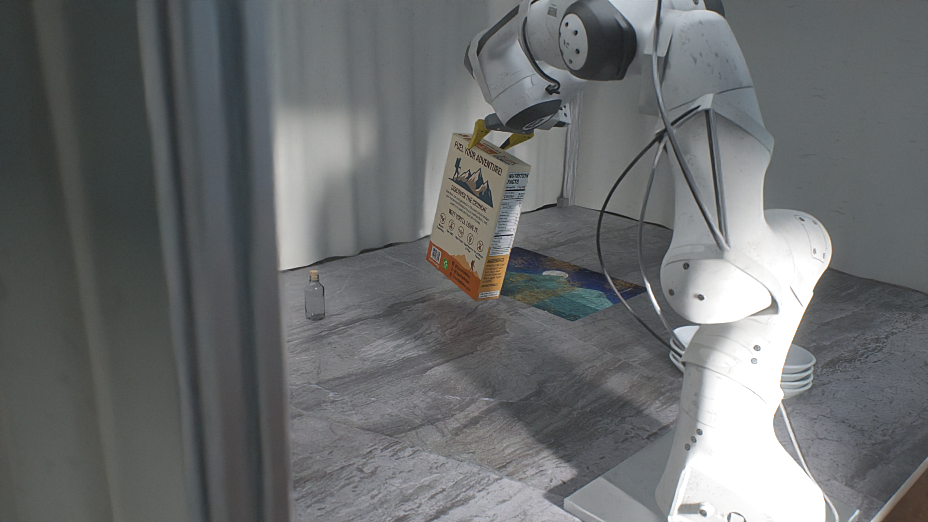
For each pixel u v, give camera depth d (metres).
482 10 2.122
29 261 0.339
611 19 0.934
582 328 1.609
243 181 0.270
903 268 1.913
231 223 0.274
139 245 0.255
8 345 0.360
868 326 1.672
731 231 0.846
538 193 2.499
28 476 0.381
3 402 0.377
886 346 1.577
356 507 1.029
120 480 0.299
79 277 0.297
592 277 1.904
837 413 1.311
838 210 1.995
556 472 1.119
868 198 1.924
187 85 0.245
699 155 0.885
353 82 1.891
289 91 1.771
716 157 0.841
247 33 0.253
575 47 0.960
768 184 2.104
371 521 1.003
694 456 0.965
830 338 1.605
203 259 0.263
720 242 0.818
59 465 0.371
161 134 0.266
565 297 1.771
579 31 0.950
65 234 0.307
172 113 0.262
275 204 0.276
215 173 0.257
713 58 0.878
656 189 2.359
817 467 1.156
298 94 1.792
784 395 1.331
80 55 0.244
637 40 0.935
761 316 0.938
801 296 0.915
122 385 0.279
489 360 1.454
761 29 2.036
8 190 0.331
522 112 1.336
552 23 1.104
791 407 1.325
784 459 0.960
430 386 1.351
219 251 0.266
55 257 0.328
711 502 0.957
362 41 1.876
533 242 2.161
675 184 0.927
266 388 0.294
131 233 0.255
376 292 1.763
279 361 0.295
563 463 1.142
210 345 0.274
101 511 0.358
